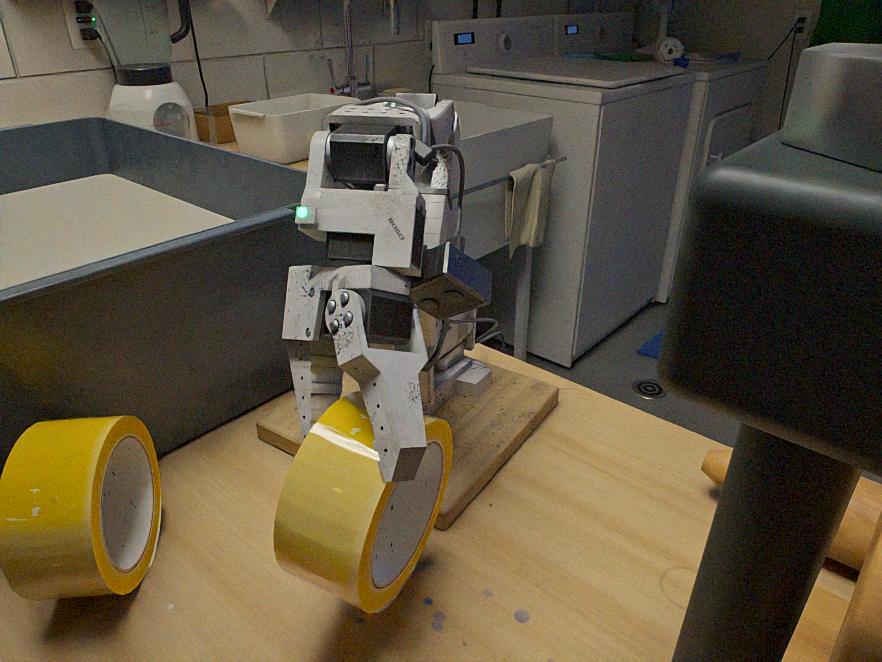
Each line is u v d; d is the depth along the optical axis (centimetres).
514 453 50.1
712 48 299.7
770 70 287.2
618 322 244.9
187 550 41.3
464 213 161.4
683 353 11.3
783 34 278.7
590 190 189.5
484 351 63.9
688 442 51.3
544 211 180.3
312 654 34.9
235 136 133.5
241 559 40.7
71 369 41.1
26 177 79.9
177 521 43.5
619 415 54.5
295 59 178.3
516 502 45.3
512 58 234.6
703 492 46.3
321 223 31.6
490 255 223.6
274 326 53.2
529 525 43.4
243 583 39.1
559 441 51.4
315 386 32.7
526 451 50.3
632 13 294.8
